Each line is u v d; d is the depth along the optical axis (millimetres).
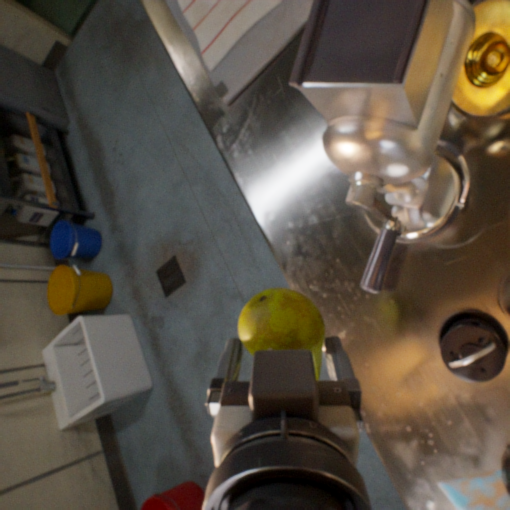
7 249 2262
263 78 558
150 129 2155
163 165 2059
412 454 396
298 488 125
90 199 2466
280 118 534
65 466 1820
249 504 117
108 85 2460
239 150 573
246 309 239
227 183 1775
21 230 2421
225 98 588
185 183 1944
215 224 1798
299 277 494
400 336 414
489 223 373
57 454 1826
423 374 397
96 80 2555
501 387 356
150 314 2019
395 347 416
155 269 2025
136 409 2025
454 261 389
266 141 545
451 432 377
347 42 205
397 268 423
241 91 578
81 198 2534
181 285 1898
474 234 380
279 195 523
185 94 2004
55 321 2239
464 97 351
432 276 400
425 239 403
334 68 208
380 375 423
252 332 228
